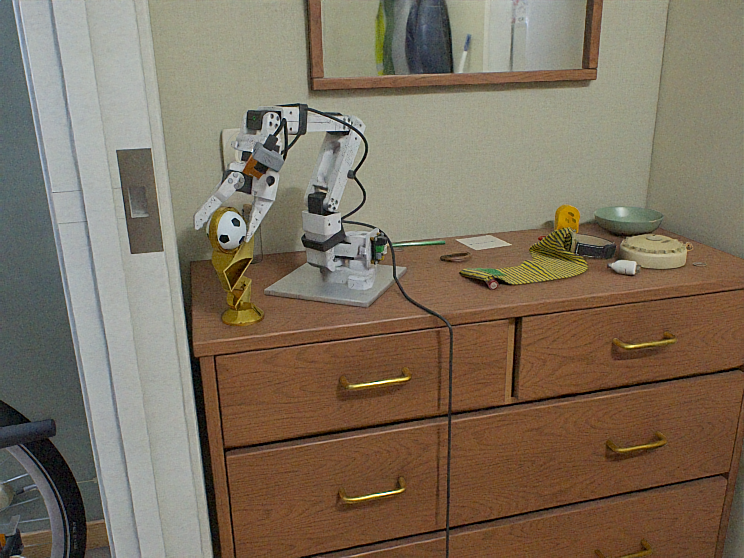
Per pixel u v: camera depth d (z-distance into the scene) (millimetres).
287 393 921
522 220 1353
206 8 1090
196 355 867
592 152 1345
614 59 1295
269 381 909
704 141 1233
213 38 1106
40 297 1456
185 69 1110
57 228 732
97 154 683
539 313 979
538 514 1115
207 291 1041
